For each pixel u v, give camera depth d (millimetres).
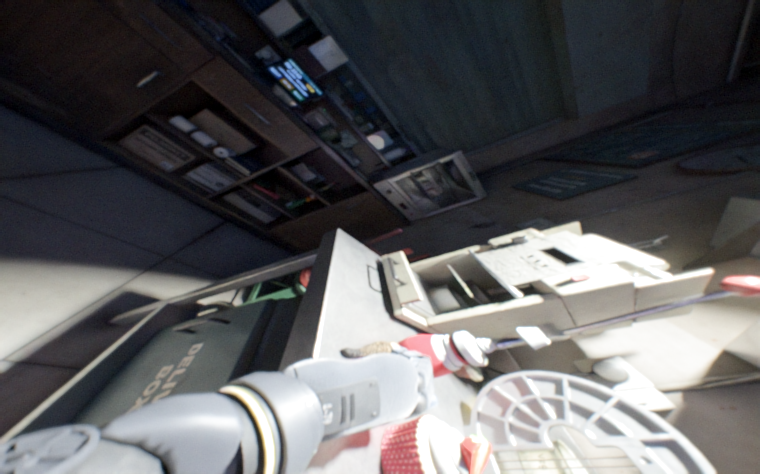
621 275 350
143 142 1164
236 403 108
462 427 317
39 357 587
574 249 429
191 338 467
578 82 1398
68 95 937
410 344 302
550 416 294
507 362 593
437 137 1702
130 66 878
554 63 1427
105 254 858
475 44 1326
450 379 400
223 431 91
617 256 381
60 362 606
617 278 349
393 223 1581
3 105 969
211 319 438
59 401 400
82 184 979
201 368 368
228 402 105
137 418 86
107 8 774
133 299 824
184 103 1099
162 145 1178
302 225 1551
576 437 441
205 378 344
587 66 1339
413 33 1269
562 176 1327
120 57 857
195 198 1401
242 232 1544
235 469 89
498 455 336
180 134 1112
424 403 161
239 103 990
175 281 980
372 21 1219
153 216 1125
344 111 1353
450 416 314
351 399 135
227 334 425
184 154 1215
